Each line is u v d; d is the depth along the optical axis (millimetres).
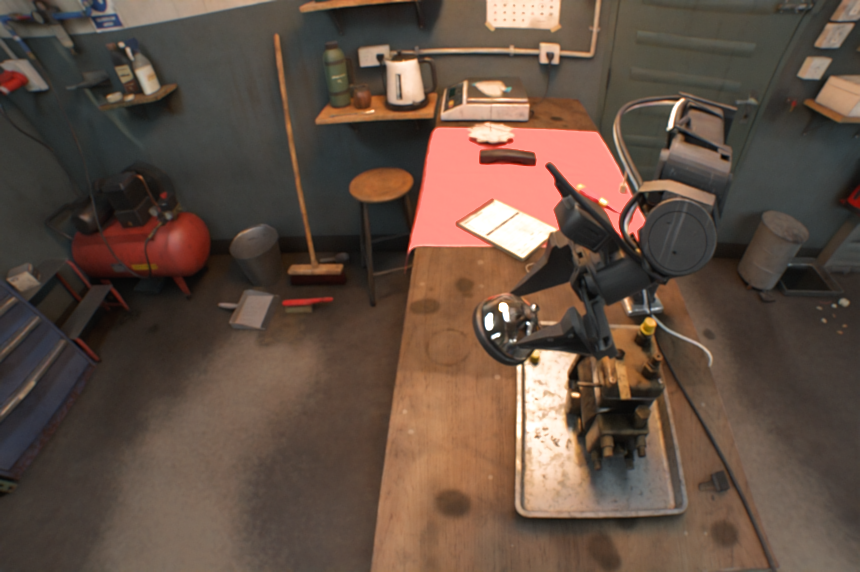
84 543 1314
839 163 1773
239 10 1476
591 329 369
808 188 1900
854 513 1267
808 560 1177
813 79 1502
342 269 2253
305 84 1746
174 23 1500
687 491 569
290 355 1979
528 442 656
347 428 1704
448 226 1059
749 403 1642
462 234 1034
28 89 1679
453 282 920
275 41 1566
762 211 2051
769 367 1763
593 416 586
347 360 1949
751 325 1957
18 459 1500
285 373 1906
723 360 1821
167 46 1573
